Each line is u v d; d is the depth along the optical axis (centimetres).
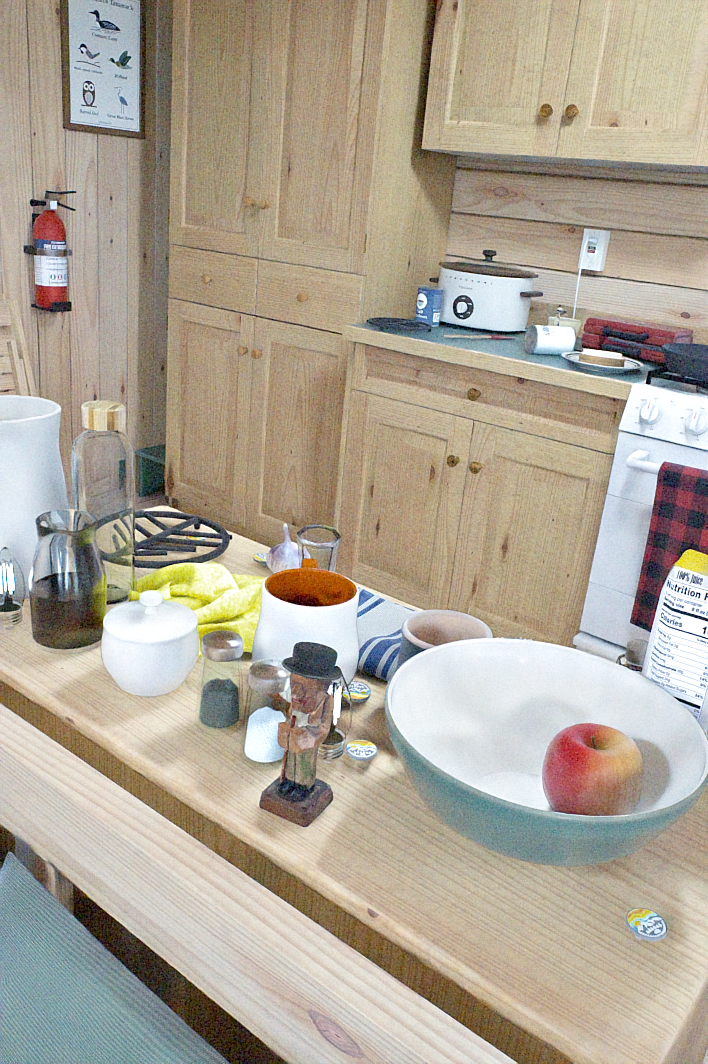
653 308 263.4
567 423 226.9
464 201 293.0
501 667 79.6
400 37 252.5
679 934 61.5
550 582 239.6
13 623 91.9
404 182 272.8
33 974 59.9
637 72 221.2
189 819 73.0
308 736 66.4
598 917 62.3
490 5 240.1
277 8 267.1
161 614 82.9
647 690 74.7
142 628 80.8
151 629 80.8
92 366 343.5
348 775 74.8
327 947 55.2
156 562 107.5
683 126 218.1
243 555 116.5
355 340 256.1
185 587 99.7
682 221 252.9
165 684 81.9
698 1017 76.8
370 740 79.9
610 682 77.2
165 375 373.2
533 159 258.9
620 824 57.5
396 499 265.3
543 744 77.5
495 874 65.3
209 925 58.5
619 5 220.5
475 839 62.2
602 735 69.3
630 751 67.0
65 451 345.0
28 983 59.7
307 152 272.5
